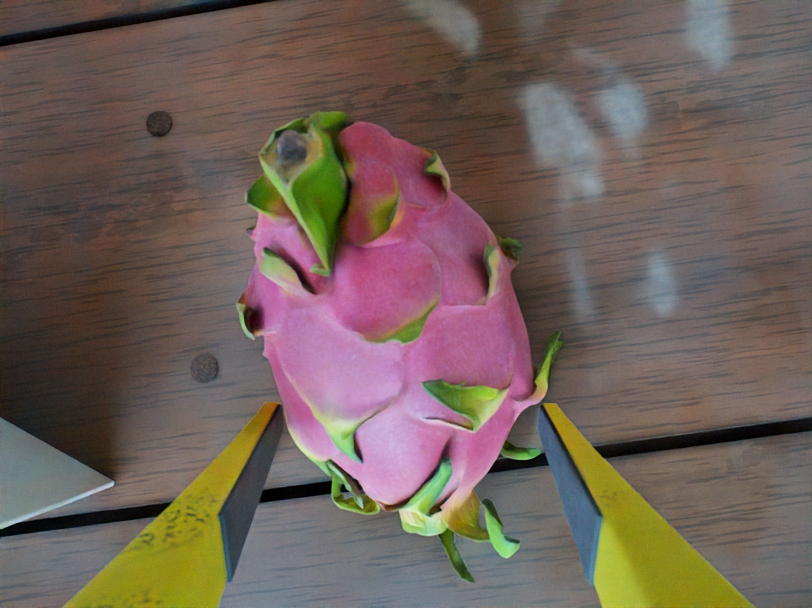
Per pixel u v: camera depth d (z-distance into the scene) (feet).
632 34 0.711
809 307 0.651
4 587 0.657
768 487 0.624
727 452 0.631
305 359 0.424
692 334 0.654
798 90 0.688
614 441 0.642
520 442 0.648
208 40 0.745
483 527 0.635
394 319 0.391
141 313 0.697
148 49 0.748
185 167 0.721
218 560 0.360
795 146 0.679
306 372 0.428
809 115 0.683
